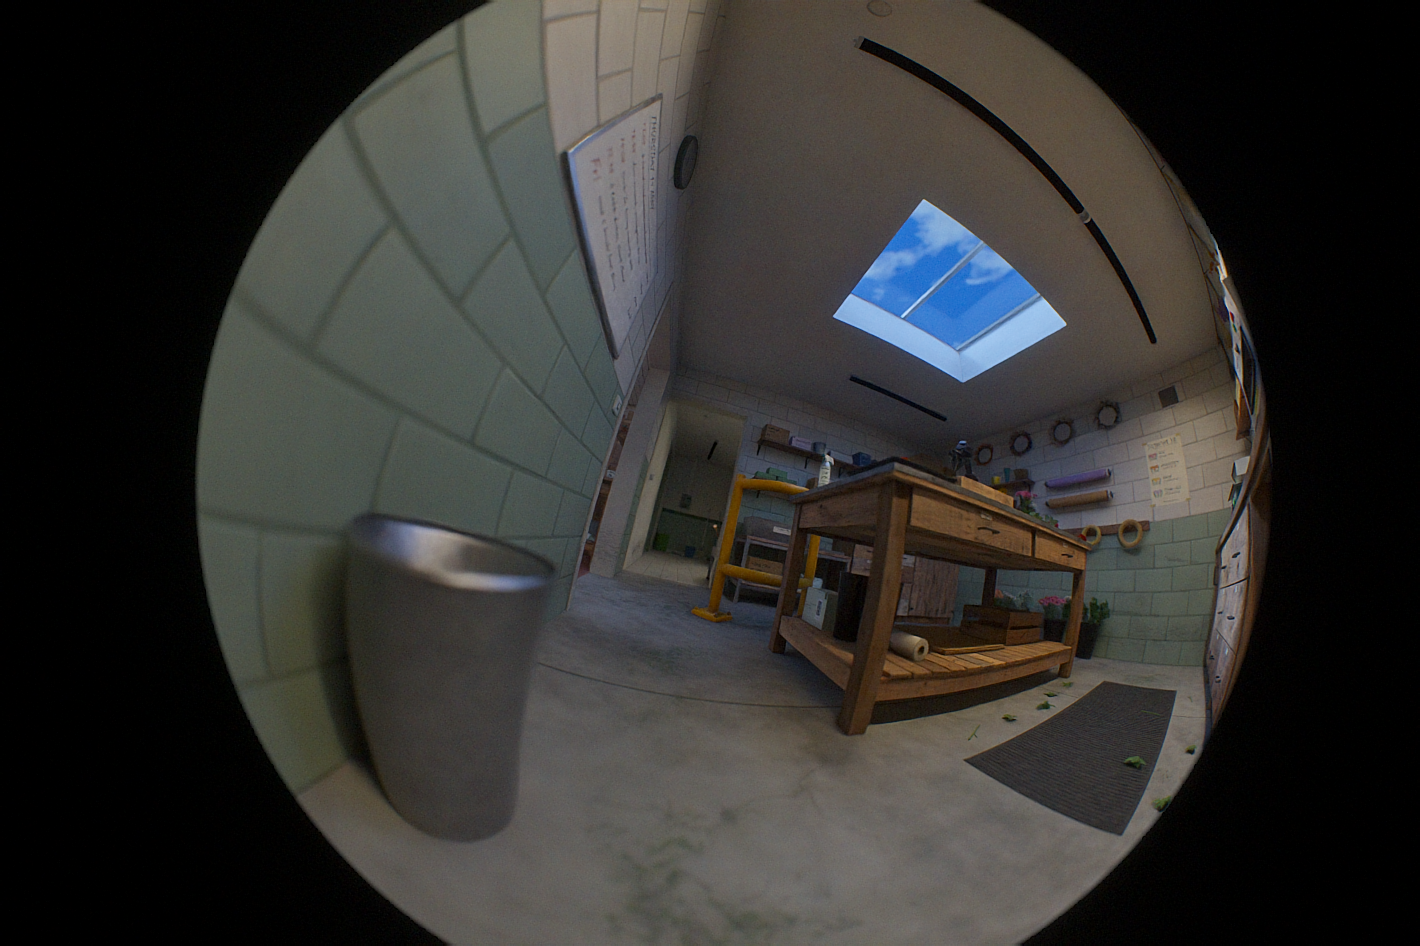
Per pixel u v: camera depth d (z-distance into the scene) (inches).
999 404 100.99
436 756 6.36
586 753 18.49
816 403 146.65
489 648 9.43
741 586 105.46
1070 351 59.35
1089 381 64.26
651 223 39.21
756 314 96.17
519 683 11.22
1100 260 28.81
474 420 19.14
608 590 78.46
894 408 131.56
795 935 4.65
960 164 31.37
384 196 4.29
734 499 84.72
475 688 8.62
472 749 7.85
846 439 149.28
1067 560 42.77
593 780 15.67
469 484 20.13
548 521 38.44
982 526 37.38
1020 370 78.75
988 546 40.63
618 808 13.64
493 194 11.25
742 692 37.79
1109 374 55.55
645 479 125.41
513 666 10.71
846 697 31.65
